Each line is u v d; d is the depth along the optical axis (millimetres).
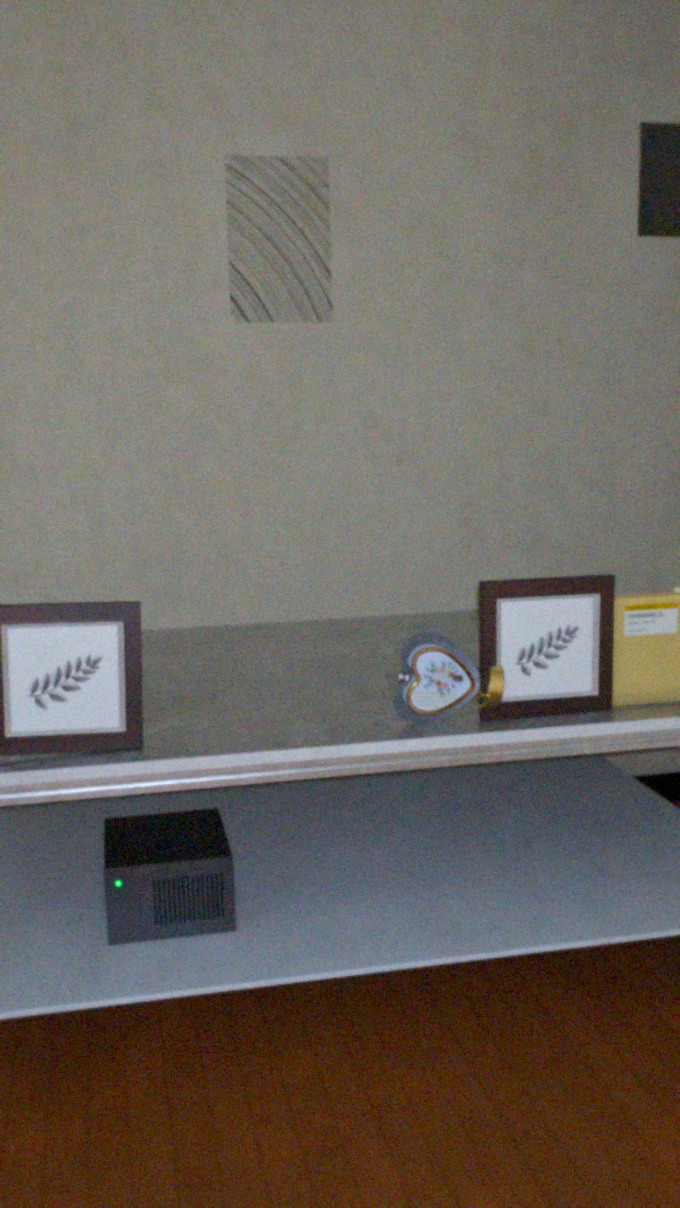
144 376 3281
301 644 3064
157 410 3303
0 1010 2153
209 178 3232
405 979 2703
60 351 3223
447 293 3424
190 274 3263
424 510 3516
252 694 2539
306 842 2946
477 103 3354
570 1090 2253
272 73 3223
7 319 3180
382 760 2185
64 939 2437
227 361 3322
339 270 3347
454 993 2634
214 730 2261
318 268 3334
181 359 3294
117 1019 2557
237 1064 2370
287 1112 2205
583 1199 1945
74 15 3094
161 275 3247
